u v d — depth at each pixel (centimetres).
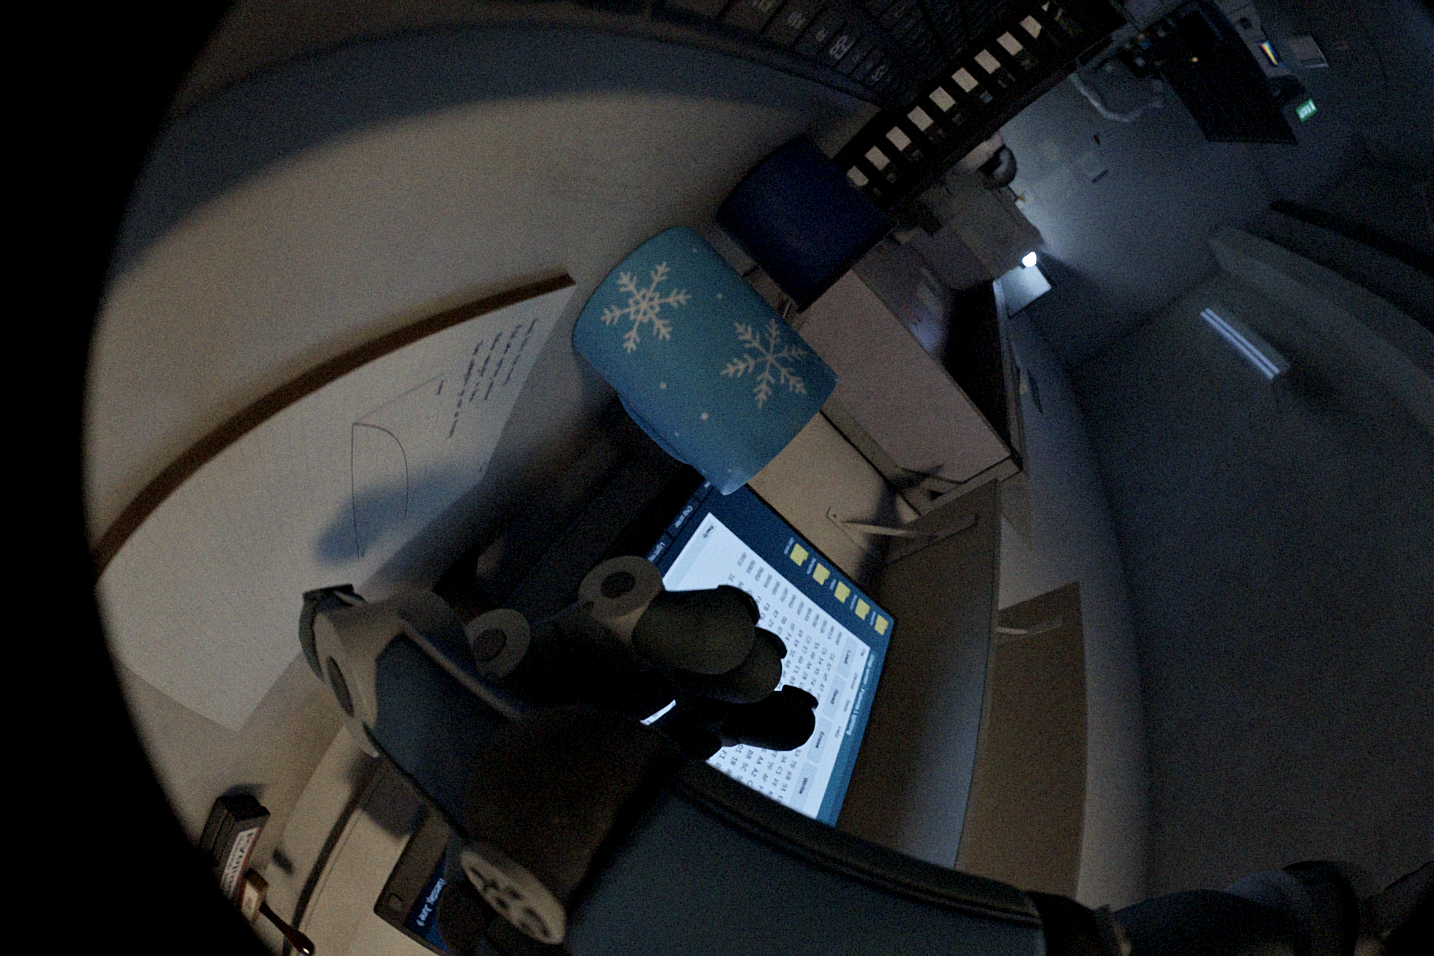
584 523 47.5
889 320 78.0
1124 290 398.3
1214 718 134.3
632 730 5.4
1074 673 69.3
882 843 37.4
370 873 11.9
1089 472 285.0
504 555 41.0
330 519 8.8
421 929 8.5
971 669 49.9
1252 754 105.9
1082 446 310.1
